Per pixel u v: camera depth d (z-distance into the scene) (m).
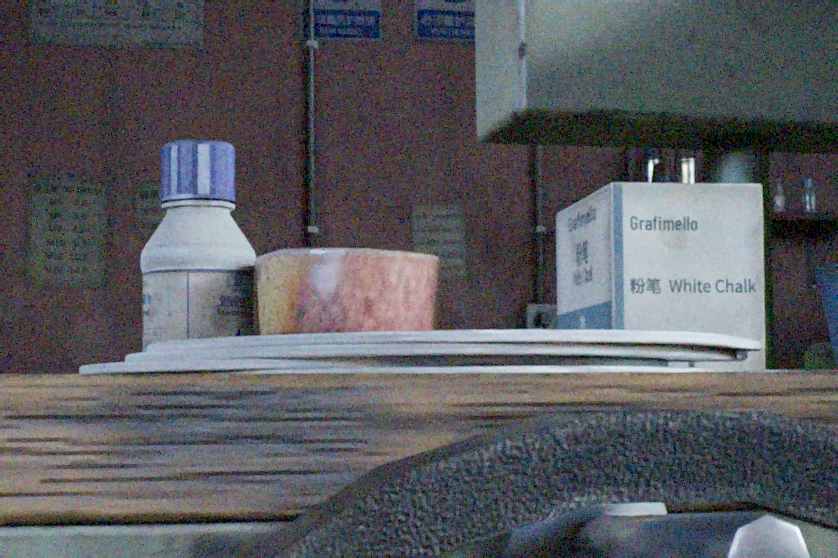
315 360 0.267
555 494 0.182
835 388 0.223
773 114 1.042
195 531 0.205
